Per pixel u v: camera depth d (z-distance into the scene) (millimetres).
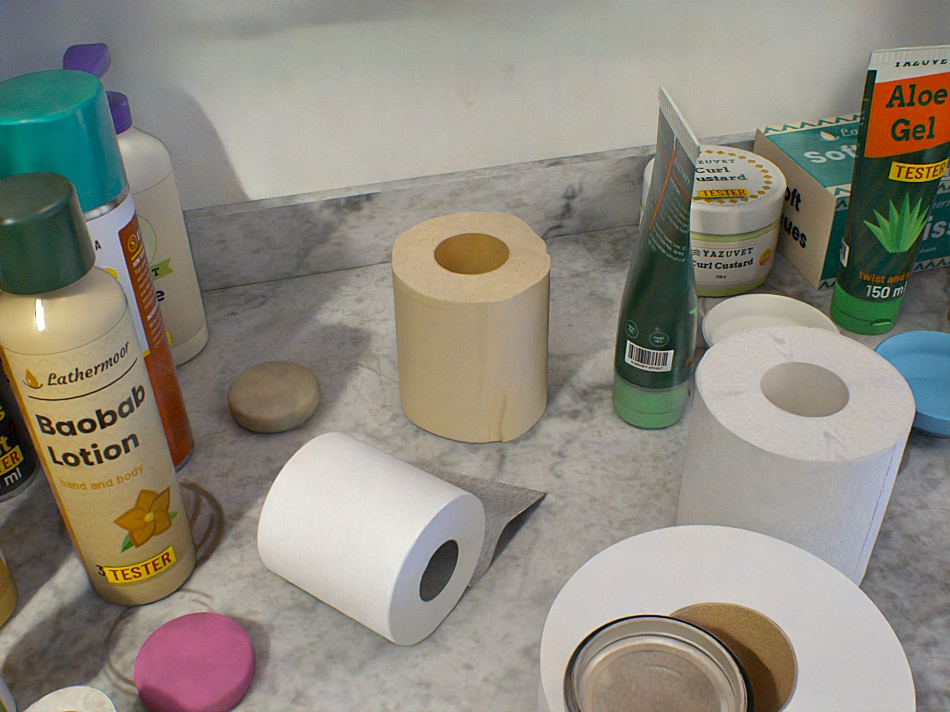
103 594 508
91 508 465
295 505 472
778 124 790
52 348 410
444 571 493
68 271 404
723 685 397
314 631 498
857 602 429
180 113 668
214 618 482
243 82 666
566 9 692
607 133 757
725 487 468
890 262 640
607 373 651
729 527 464
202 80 658
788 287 722
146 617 506
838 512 453
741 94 766
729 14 724
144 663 462
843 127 754
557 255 761
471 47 691
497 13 681
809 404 499
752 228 682
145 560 493
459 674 477
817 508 450
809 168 704
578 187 760
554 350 671
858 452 437
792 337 502
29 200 392
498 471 583
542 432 608
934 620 494
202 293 732
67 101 454
